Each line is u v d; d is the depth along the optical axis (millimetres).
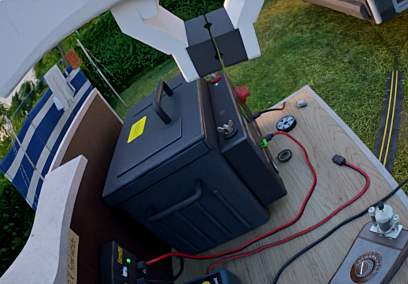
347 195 477
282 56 2876
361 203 446
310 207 505
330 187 514
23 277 177
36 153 2360
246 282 441
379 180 458
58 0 60
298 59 2654
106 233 431
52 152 2678
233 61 109
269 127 764
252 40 104
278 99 2266
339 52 2361
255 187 495
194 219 493
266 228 521
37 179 2174
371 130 1531
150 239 550
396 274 280
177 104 553
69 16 66
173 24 101
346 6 1723
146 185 437
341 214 454
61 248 208
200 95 546
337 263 382
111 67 5137
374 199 435
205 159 435
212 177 453
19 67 68
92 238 384
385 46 2045
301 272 405
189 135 431
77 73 4170
